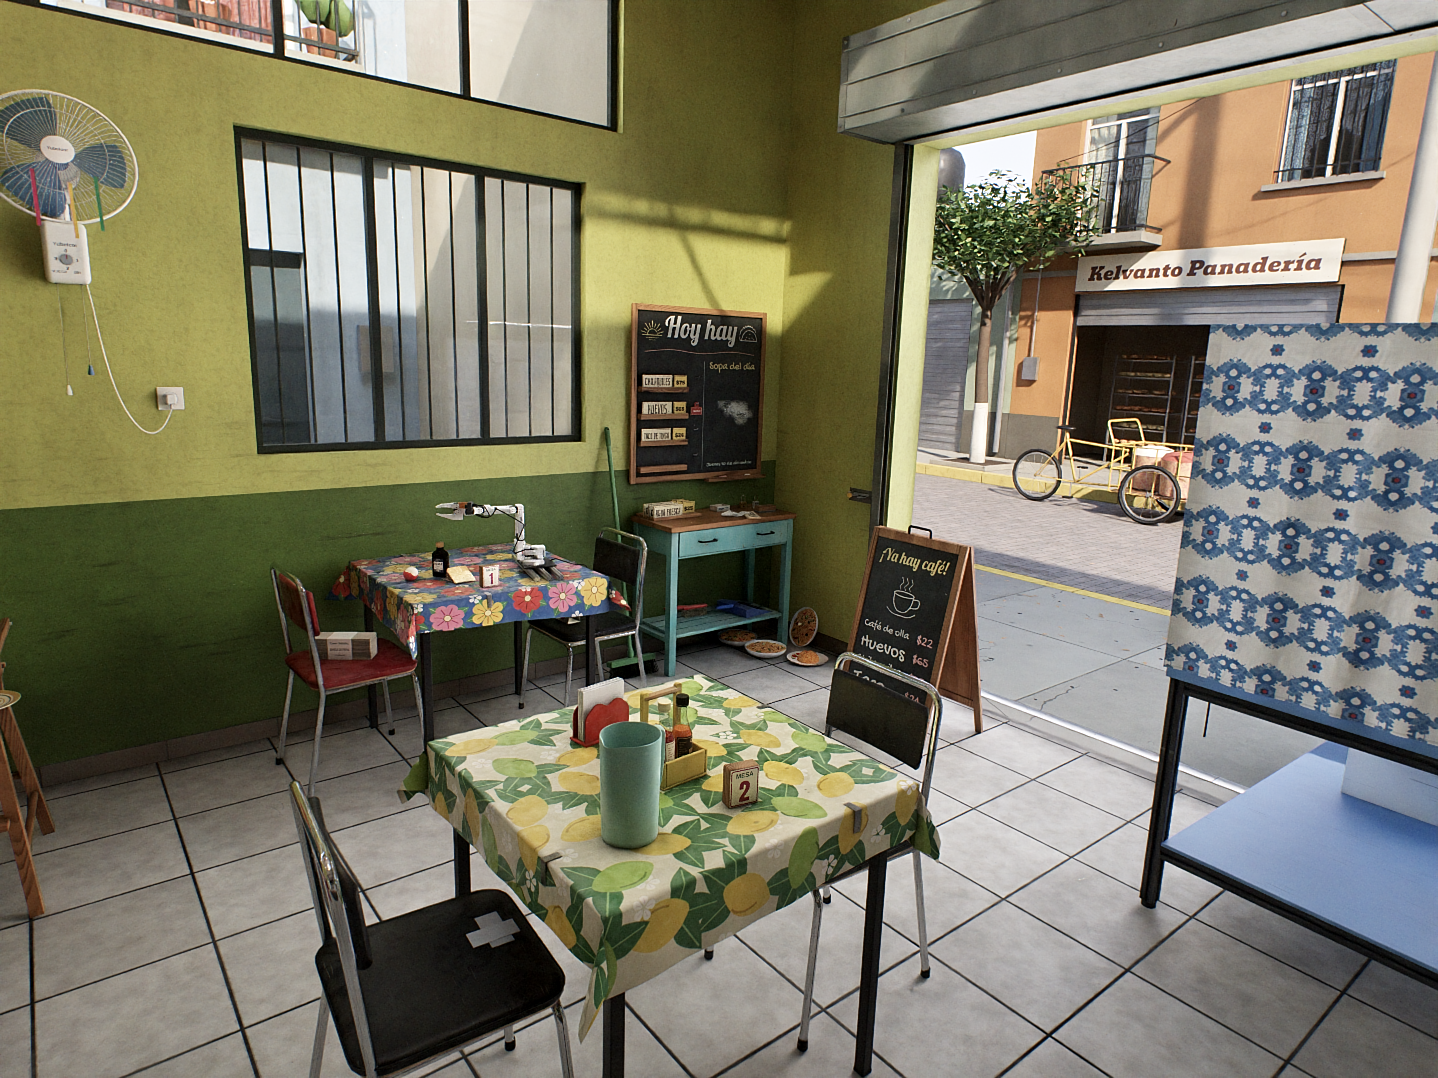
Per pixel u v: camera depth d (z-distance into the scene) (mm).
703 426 4807
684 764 1847
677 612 4920
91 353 3086
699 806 1766
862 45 3886
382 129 3550
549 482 4303
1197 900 2760
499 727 2104
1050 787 3470
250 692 3611
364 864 2806
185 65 3110
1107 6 3029
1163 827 2646
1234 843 2662
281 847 2885
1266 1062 2119
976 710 3927
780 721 2192
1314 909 2346
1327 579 2219
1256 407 2311
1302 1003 2322
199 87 3146
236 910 2559
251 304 3417
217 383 3343
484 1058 2055
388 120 3558
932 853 1913
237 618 3531
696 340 4676
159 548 3318
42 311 2982
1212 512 2427
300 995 2234
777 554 5294
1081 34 3113
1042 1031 2195
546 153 4000
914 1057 2099
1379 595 2133
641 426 4553
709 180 4580
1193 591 2490
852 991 2312
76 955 2352
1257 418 2311
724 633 5113
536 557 3617
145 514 3271
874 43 3840
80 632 3209
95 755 3301
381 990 1635
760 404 5025
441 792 1953
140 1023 2126
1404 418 2056
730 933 1582
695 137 4481
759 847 1625
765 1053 2097
